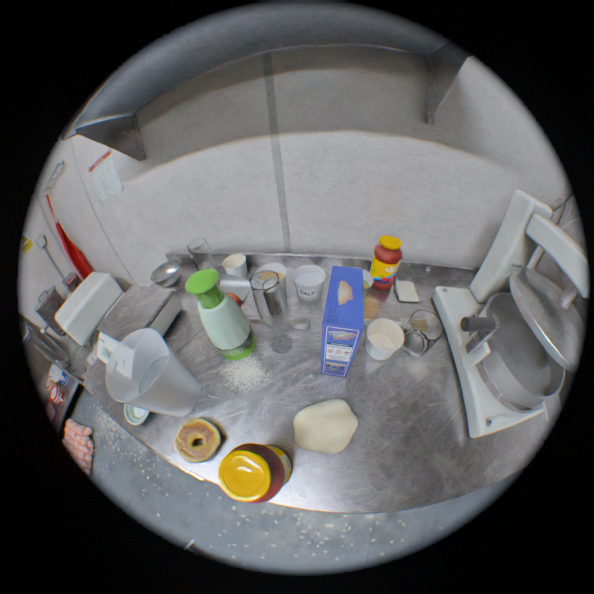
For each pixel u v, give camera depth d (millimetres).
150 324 426
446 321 431
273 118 382
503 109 185
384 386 359
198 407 339
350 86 297
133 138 389
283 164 472
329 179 484
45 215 706
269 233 642
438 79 191
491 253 369
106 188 551
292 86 316
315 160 452
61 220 732
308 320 503
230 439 292
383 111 326
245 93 334
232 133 418
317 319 512
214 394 364
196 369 410
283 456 226
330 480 232
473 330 235
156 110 344
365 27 133
